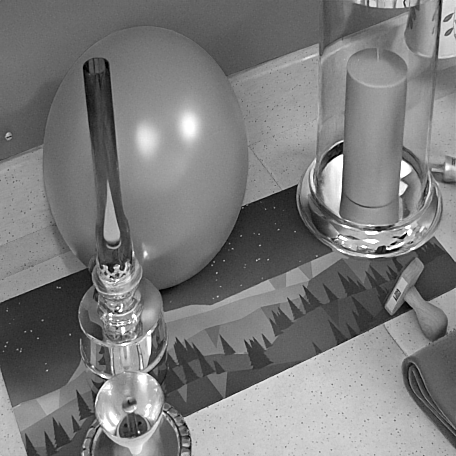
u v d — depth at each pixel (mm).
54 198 1047
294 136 1357
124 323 988
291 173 1298
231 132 1045
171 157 992
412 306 1078
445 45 1277
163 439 972
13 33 1108
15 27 1106
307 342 1078
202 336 1089
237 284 1147
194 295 1136
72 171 1010
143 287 1028
